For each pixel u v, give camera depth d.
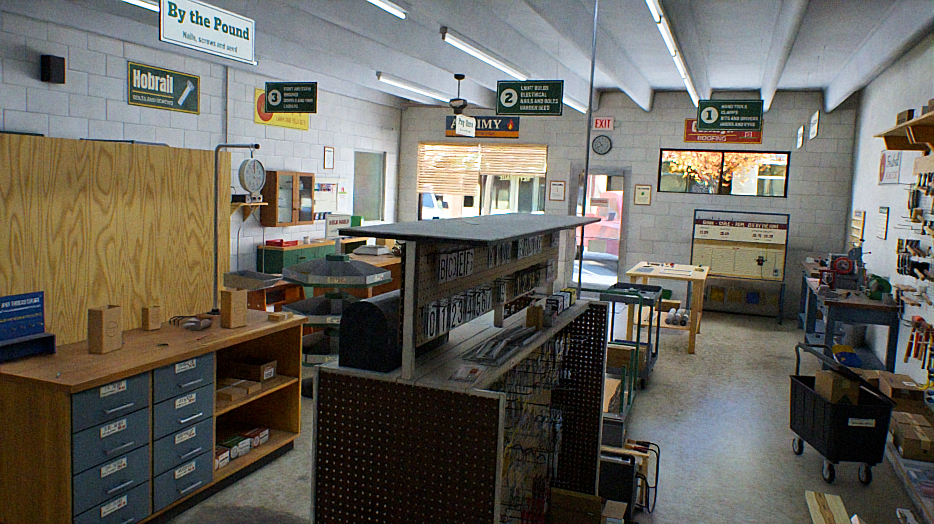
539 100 6.320
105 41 6.656
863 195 9.049
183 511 3.843
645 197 11.172
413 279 2.080
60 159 3.608
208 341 3.898
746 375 7.235
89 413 3.164
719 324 9.938
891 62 7.824
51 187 3.573
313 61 8.187
